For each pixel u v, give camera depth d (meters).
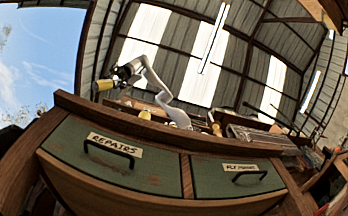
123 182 0.209
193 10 3.750
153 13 3.646
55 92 0.299
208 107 3.965
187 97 3.931
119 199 0.191
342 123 2.125
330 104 2.842
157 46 3.751
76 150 0.220
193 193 0.246
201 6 3.639
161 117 1.046
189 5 3.644
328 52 3.125
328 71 3.132
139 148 0.307
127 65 0.656
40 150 0.164
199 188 0.249
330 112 2.802
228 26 3.888
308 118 3.800
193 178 0.276
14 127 0.140
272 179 0.306
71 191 0.195
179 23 3.782
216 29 2.063
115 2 2.607
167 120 1.058
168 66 3.808
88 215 0.263
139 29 3.621
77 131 0.266
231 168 0.330
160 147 0.340
